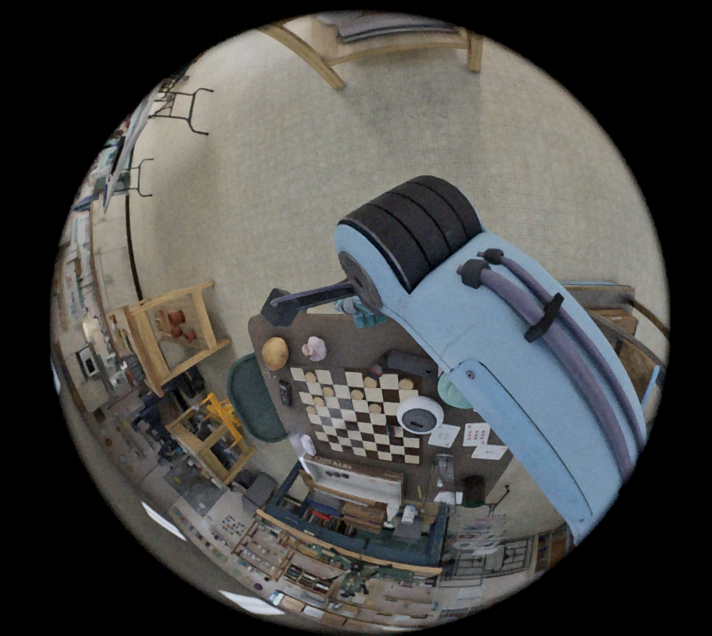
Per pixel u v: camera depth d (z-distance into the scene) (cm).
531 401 6.2
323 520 275.6
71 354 116.4
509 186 72.0
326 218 108.9
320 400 55.5
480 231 10.3
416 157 81.9
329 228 110.6
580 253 67.8
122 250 203.6
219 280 157.8
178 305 157.4
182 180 134.2
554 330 5.2
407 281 9.4
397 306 10.4
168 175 138.9
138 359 102.3
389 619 96.8
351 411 54.1
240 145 105.3
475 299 7.4
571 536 108.5
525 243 79.3
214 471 195.9
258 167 108.5
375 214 9.4
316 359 46.4
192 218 145.2
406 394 45.9
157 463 272.6
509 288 6.3
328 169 97.4
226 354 194.3
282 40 27.8
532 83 35.4
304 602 131.2
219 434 213.0
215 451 413.4
